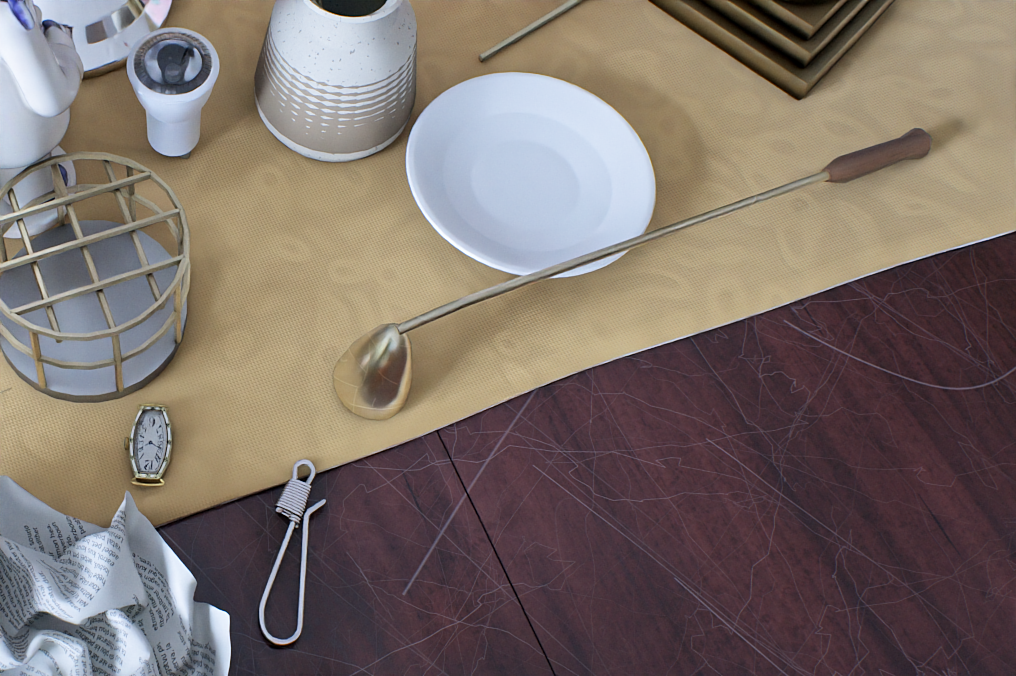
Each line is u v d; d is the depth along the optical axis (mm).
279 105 574
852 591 484
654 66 616
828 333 542
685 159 587
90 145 595
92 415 522
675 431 519
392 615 481
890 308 548
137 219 573
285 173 586
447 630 478
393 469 512
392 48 550
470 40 626
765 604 482
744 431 519
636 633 477
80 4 606
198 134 577
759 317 546
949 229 564
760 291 549
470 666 471
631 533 497
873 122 596
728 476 509
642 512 502
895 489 505
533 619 480
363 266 559
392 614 481
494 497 506
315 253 563
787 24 598
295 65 553
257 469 509
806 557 491
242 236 568
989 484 506
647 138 594
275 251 564
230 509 504
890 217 568
